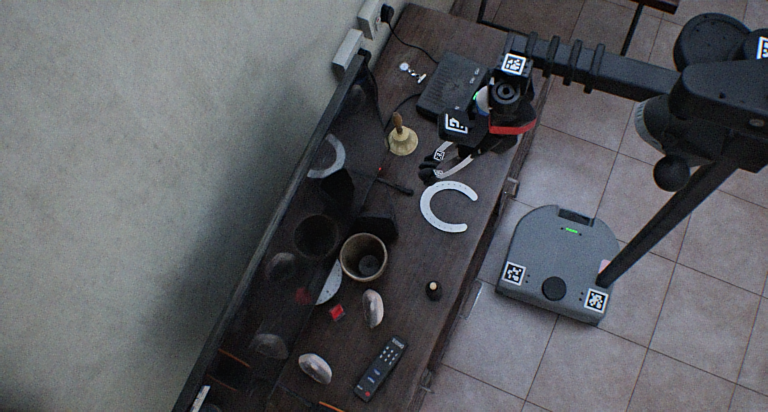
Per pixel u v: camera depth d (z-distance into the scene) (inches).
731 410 70.53
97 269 36.26
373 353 57.60
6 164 27.00
